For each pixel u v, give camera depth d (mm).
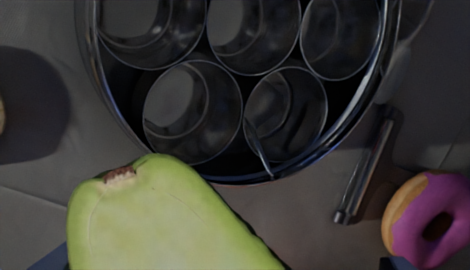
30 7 328
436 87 505
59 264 103
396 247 496
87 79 355
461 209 508
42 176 360
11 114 340
